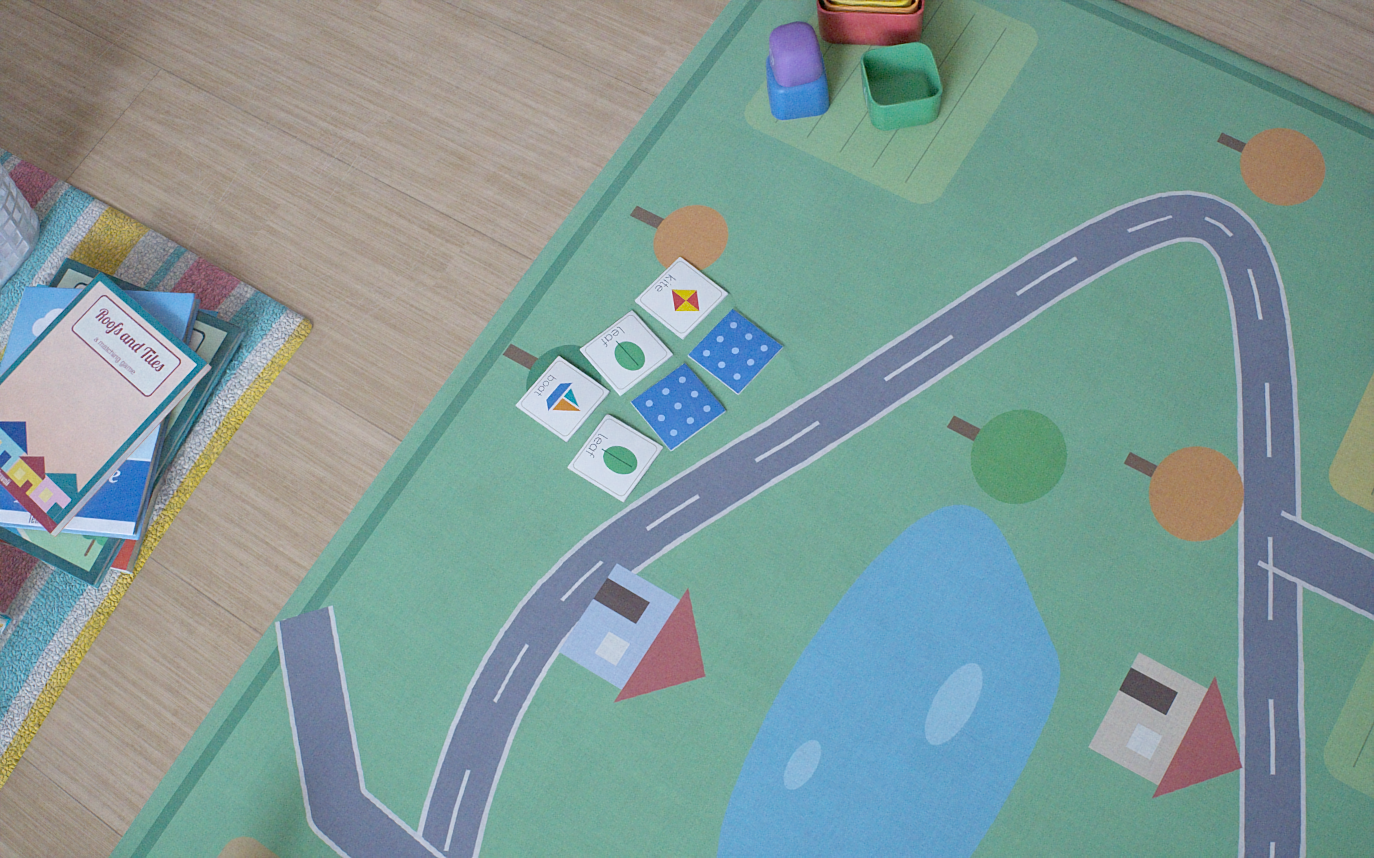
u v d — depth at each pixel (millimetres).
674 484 1129
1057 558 1079
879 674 1056
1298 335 1133
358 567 1124
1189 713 1023
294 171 1284
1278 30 1256
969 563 1083
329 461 1167
